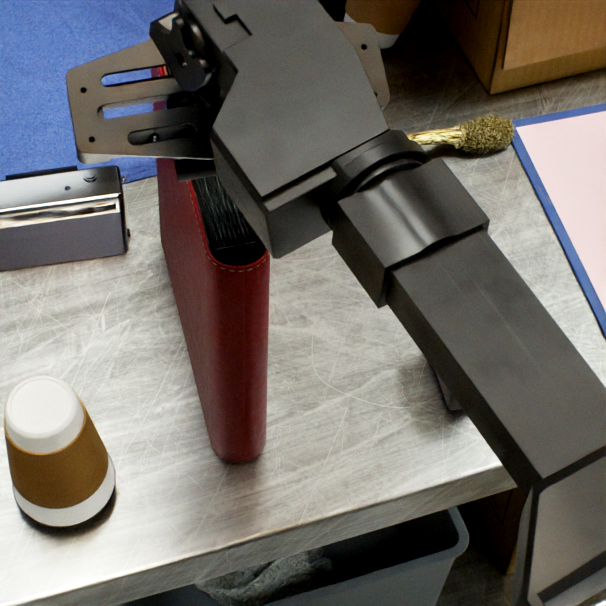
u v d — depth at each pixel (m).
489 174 1.176
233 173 0.590
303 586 1.635
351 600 1.558
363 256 0.575
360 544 1.723
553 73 1.227
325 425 1.043
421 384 1.064
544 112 1.215
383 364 1.073
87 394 1.051
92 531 0.990
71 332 1.080
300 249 1.128
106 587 0.977
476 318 0.555
